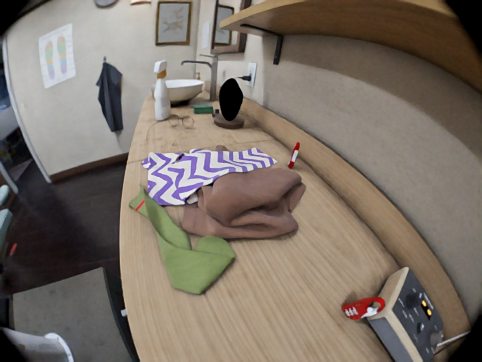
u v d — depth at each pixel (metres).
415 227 0.186
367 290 0.183
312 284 0.203
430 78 0.098
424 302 0.090
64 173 1.342
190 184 0.302
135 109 1.452
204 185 0.290
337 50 0.256
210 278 0.193
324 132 0.388
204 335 0.139
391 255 0.232
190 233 0.256
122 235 0.227
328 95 0.338
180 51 1.246
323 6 0.123
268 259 0.235
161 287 0.180
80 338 0.124
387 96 0.200
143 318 0.139
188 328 0.143
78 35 0.562
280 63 0.447
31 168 1.344
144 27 0.893
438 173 0.136
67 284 0.207
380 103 0.221
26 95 0.506
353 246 0.256
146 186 0.323
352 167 0.319
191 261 0.211
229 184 0.273
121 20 0.719
